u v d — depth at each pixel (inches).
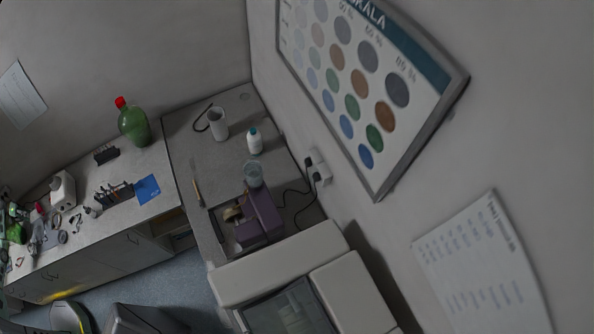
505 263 15.11
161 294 75.95
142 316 54.43
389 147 24.87
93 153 52.52
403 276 32.53
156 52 47.44
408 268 30.59
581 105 7.43
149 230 64.38
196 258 82.64
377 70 21.73
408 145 22.08
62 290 59.13
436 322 27.79
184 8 42.47
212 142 60.21
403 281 32.99
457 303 21.97
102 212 50.66
